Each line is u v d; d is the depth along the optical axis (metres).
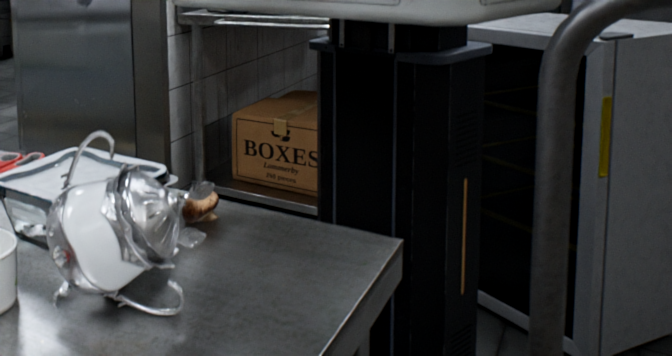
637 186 1.690
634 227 1.703
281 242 0.720
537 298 0.548
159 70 2.384
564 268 0.537
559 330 0.543
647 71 1.656
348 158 1.235
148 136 2.451
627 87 1.636
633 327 1.745
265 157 2.392
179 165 2.508
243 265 0.672
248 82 2.950
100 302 0.613
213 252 0.703
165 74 2.398
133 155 2.506
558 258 0.535
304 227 0.756
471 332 1.205
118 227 0.560
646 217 1.716
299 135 2.298
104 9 2.505
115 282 0.575
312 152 2.274
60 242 0.572
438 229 1.131
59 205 0.593
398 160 1.148
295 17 2.151
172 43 2.430
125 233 0.556
